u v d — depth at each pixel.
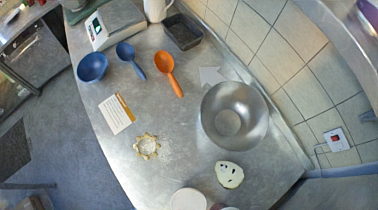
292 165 0.580
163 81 0.678
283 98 0.553
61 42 1.312
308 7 0.109
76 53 0.710
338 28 0.093
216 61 0.730
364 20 0.102
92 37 0.699
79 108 1.515
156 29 0.780
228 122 0.631
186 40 0.761
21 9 0.902
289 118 0.569
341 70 0.294
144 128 0.605
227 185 0.497
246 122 0.622
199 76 0.696
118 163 0.550
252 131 0.585
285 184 0.550
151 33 0.769
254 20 0.484
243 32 0.563
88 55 0.632
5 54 0.826
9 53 0.861
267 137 0.619
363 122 0.268
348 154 0.346
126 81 0.669
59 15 1.466
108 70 0.683
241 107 0.638
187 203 0.409
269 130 0.630
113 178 1.308
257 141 0.519
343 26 0.088
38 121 1.410
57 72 1.519
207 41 0.769
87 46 0.727
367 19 0.097
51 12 1.207
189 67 0.709
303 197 0.442
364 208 0.171
